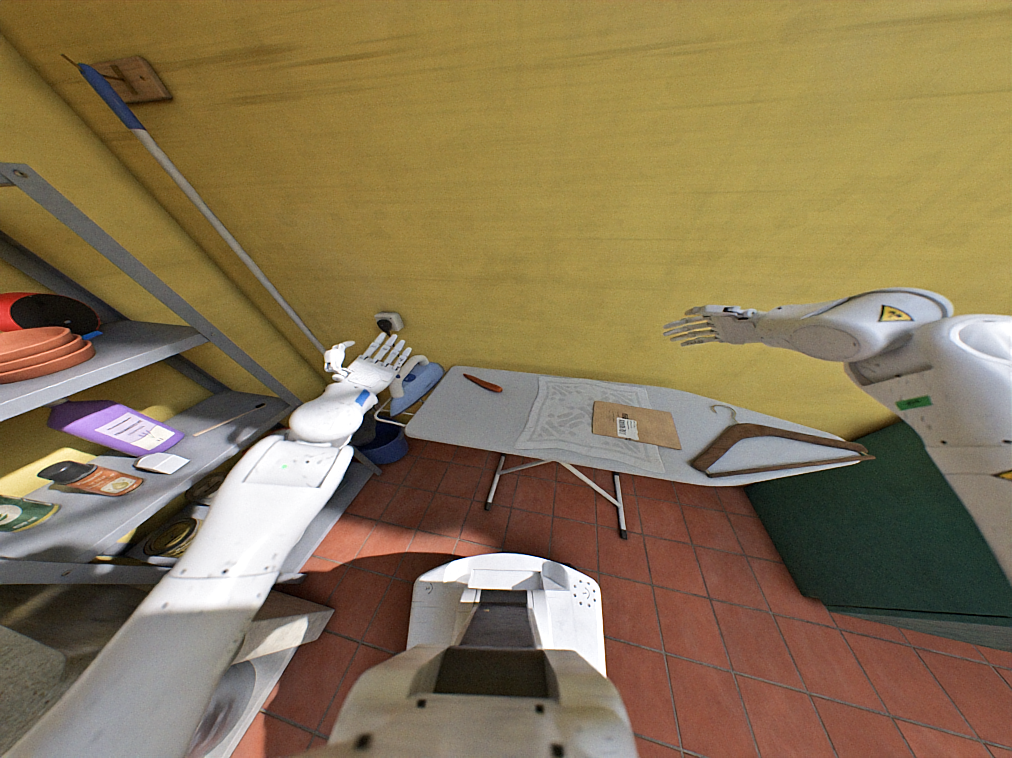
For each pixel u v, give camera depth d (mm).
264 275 771
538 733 117
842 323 263
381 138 496
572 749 100
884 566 741
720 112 389
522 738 110
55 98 548
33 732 148
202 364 853
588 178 481
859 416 796
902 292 264
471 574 789
